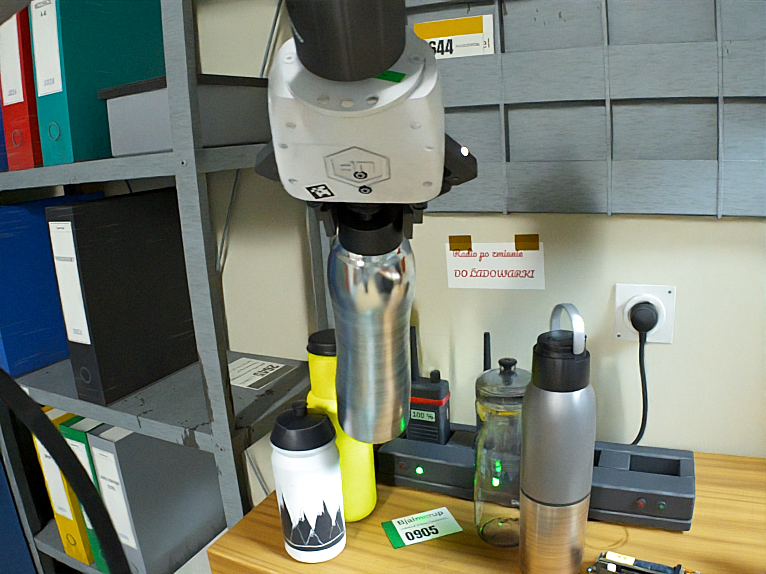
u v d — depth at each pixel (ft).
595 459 2.442
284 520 2.099
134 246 3.083
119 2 2.820
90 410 3.020
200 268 2.404
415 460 2.508
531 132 2.687
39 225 3.501
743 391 2.515
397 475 2.577
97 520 0.603
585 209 2.586
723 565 1.856
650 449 2.367
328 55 0.886
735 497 2.225
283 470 2.023
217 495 3.729
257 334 3.702
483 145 2.801
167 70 2.260
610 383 2.798
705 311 2.526
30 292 3.467
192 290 2.452
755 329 2.439
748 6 2.149
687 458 2.265
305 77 0.991
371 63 0.906
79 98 2.658
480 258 2.955
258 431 2.754
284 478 2.030
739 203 2.284
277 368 3.383
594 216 2.664
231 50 3.325
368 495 2.334
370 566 2.082
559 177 2.605
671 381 2.661
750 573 1.794
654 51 2.301
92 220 2.834
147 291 3.178
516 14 2.587
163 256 3.271
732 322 2.480
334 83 0.981
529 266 2.853
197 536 3.564
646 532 2.103
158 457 3.276
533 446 1.821
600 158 2.576
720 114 2.238
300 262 3.436
